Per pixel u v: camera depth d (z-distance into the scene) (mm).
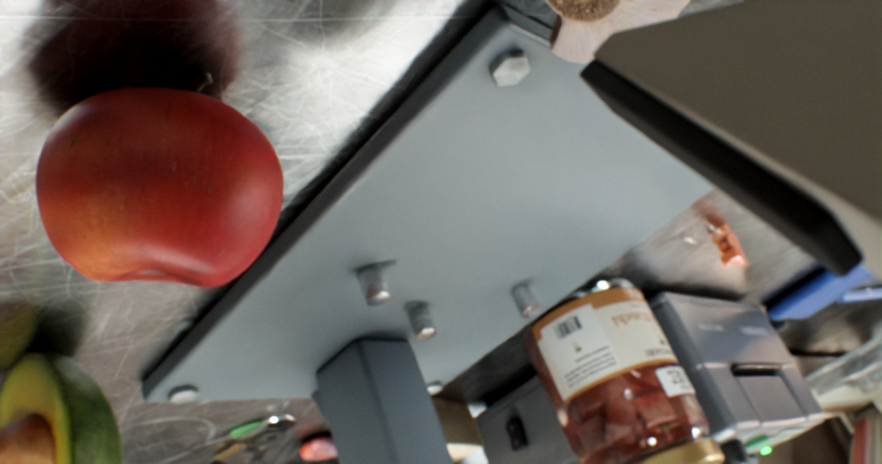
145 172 207
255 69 252
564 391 486
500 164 327
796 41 50
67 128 213
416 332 411
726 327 587
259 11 233
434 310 429
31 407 333
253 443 523
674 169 386
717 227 503
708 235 476
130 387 408
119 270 217
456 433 590
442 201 336
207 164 214
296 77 261
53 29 214
